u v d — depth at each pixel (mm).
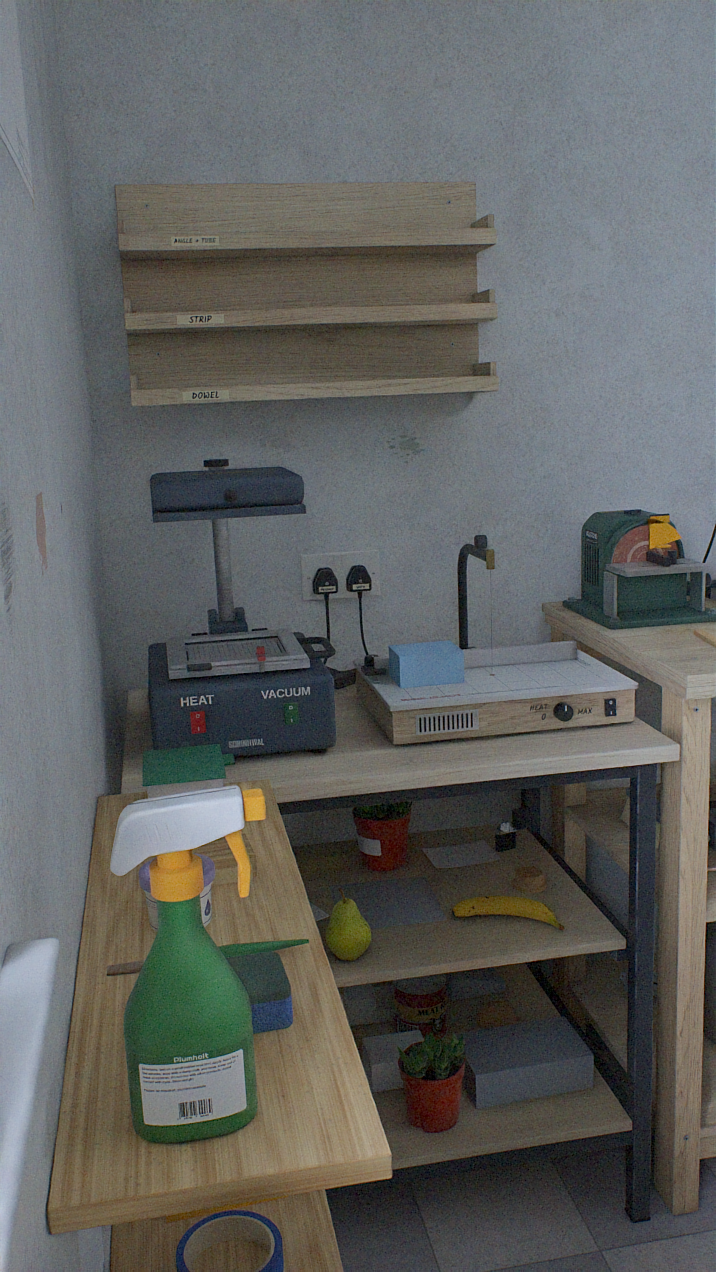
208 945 702
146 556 1975
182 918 690
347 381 1855
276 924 1000
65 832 943
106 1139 717
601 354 2056
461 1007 2060
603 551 1954
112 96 1817
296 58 1858
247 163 1876
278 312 1811
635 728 1656
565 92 1950
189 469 1958
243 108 1858
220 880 1086
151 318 1776
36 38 1339
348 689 1943
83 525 1491
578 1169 1888
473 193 1944
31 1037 504
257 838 1197
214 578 2005
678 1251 1701
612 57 1953
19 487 812
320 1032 827
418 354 1981
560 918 1766
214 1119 708
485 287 1992
